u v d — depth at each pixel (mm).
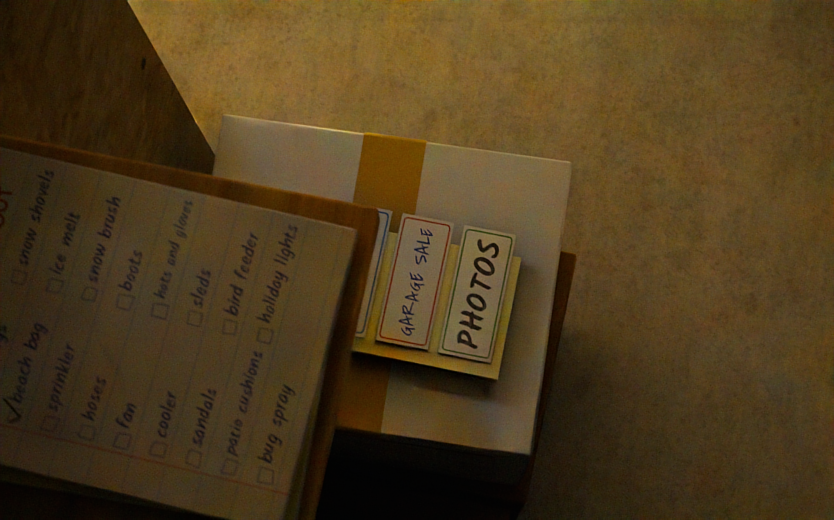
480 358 1002
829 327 1528
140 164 647
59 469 603
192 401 606
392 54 1606
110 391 609
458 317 1009
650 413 1516
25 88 756
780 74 1586
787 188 1560
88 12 829
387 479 1308
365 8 1618
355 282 633
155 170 646
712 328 1532
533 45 1603
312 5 1621
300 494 609
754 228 1552
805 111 1577
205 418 605
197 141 1135
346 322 629
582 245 1555
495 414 1010
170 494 599
